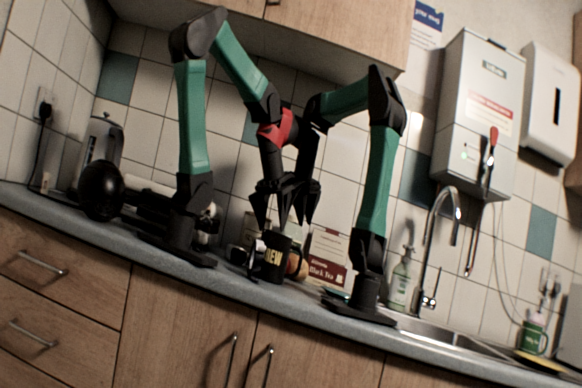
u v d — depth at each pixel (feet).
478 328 4.487
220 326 2.806
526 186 4.463
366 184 2.994
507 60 3.940
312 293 3.448
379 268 2.985
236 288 2.737
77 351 2.870
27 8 3.080
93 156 3.966
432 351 2.648
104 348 2.857
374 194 2.914
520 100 3.925
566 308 4.199
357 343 2.751
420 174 4.561
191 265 2.770
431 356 2.646
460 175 3.979
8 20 2.880
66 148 4.369
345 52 3.787
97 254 2.868
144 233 2.977
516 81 3.930
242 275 3.070
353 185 4.609
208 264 2.792
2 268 2.920
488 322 4.478
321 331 2.774
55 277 2.888
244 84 3.099
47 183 3.494
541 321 4.093
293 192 3.419
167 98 4.755
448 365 2.637
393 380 2.726
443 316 4.521
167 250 2.962
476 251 4.501
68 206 3.337
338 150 4.625
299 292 3.225
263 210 3.558
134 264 2.849
